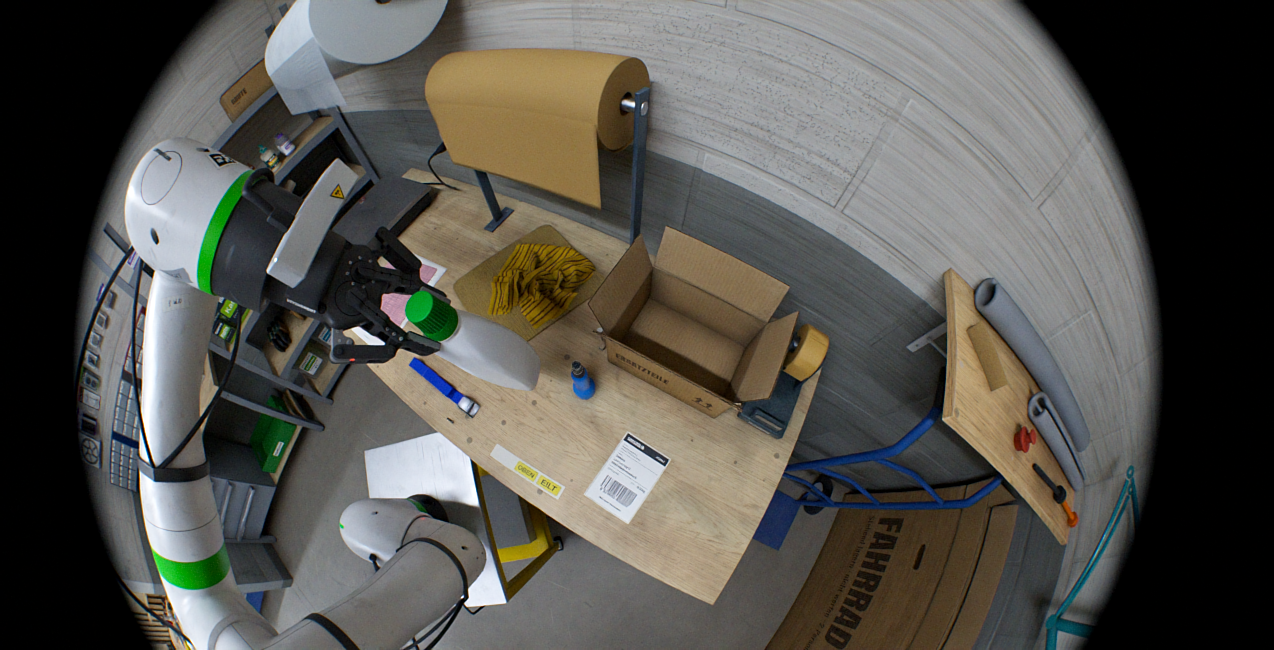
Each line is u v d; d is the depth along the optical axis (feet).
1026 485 0.669
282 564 3.751
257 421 4.196
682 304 2.317
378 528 1.416
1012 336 0.849
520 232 2.762
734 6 0.747
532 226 2.785
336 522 4.340
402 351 2.359
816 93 0.930
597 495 1.995
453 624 3.869
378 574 0.996
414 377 2.279
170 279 0.270
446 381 2.268
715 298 2.047
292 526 4.173
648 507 1.970
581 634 3.921
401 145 2.929
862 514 3.811
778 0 0.624
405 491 2.243
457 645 3.721
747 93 1.123
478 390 2.244
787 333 1.671
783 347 1.635
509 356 1.202
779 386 2.149
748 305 1.947
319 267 0.560
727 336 2.347
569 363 2.314
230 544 2.667
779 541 4.372
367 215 2.669
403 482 2.269
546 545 3.818
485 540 2.138
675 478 2.033
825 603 3.303
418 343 0.885
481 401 2.216
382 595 0.873
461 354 1.013
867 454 1.953
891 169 0.991
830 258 1.672
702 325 2.401
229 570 0.422
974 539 1.593
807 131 1.123
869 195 1.184
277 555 3.818
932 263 1.188
